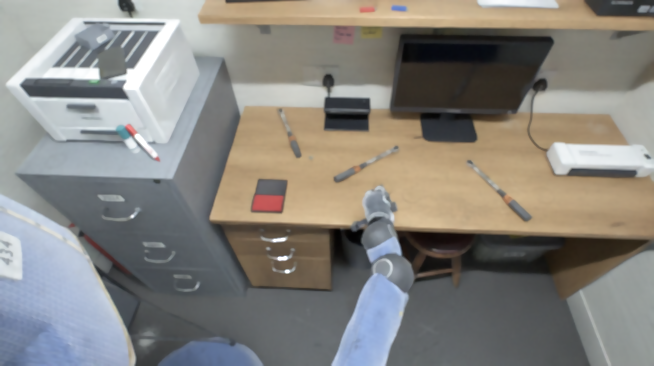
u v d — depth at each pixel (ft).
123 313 5.292
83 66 3.302
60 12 4.123
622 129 4.677
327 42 4.262
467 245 4.706
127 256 4.684
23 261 1.423
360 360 2.041
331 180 4.195
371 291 2.243
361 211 3.917
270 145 4.564
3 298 1.252
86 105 3.082
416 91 4.242
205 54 4.477
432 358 5.184
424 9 3.207
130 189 3.406
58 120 3.282
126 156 3.406
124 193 3.468
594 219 3.820
